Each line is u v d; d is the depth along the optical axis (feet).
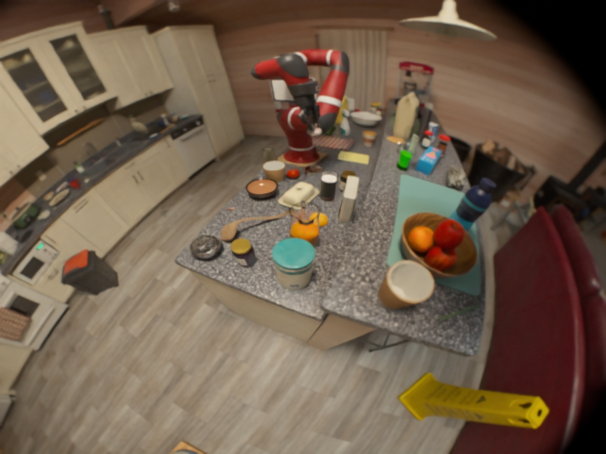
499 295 3.509
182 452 2.848
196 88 6.515
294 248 1.934
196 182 9.176
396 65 4.480
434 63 3.537
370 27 3.414
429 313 1.285
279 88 2.660
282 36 5.174
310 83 1.640
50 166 5.283
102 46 3.294
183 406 3.942
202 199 8.290
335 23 3.804
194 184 9.102
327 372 3.998
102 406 3.989
